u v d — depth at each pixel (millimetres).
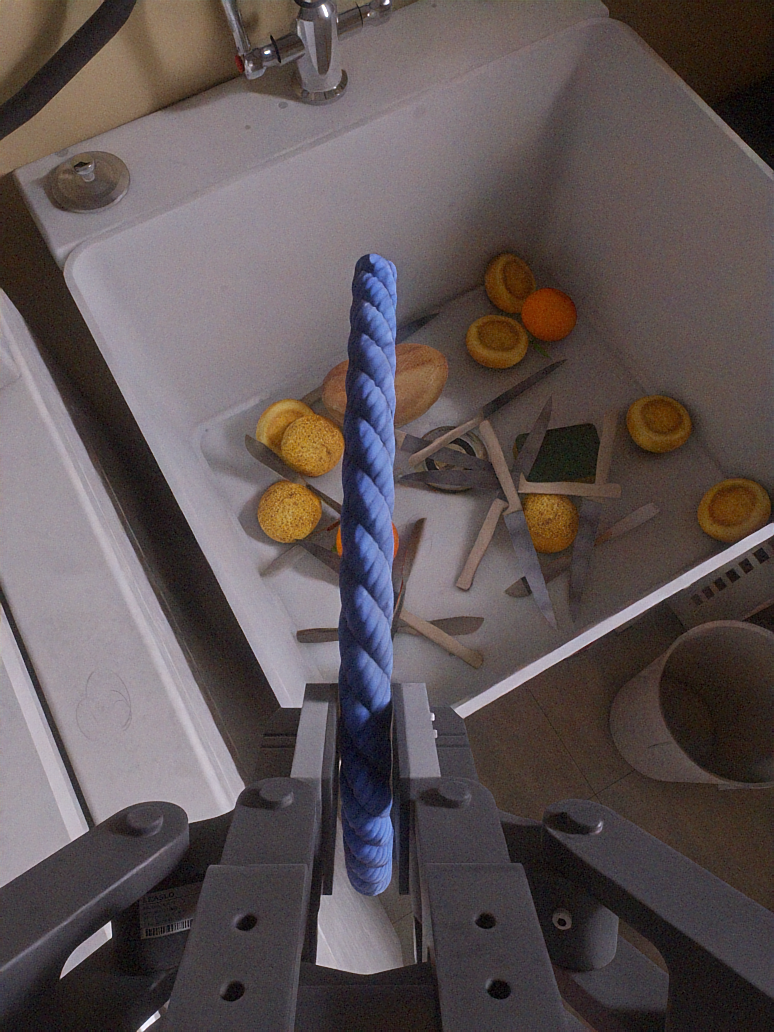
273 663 532
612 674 1365
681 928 92
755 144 1253
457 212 866
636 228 845
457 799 114
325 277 842
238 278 778
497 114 776
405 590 848
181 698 470
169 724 459
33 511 511
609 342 973
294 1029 80
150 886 104
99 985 108
